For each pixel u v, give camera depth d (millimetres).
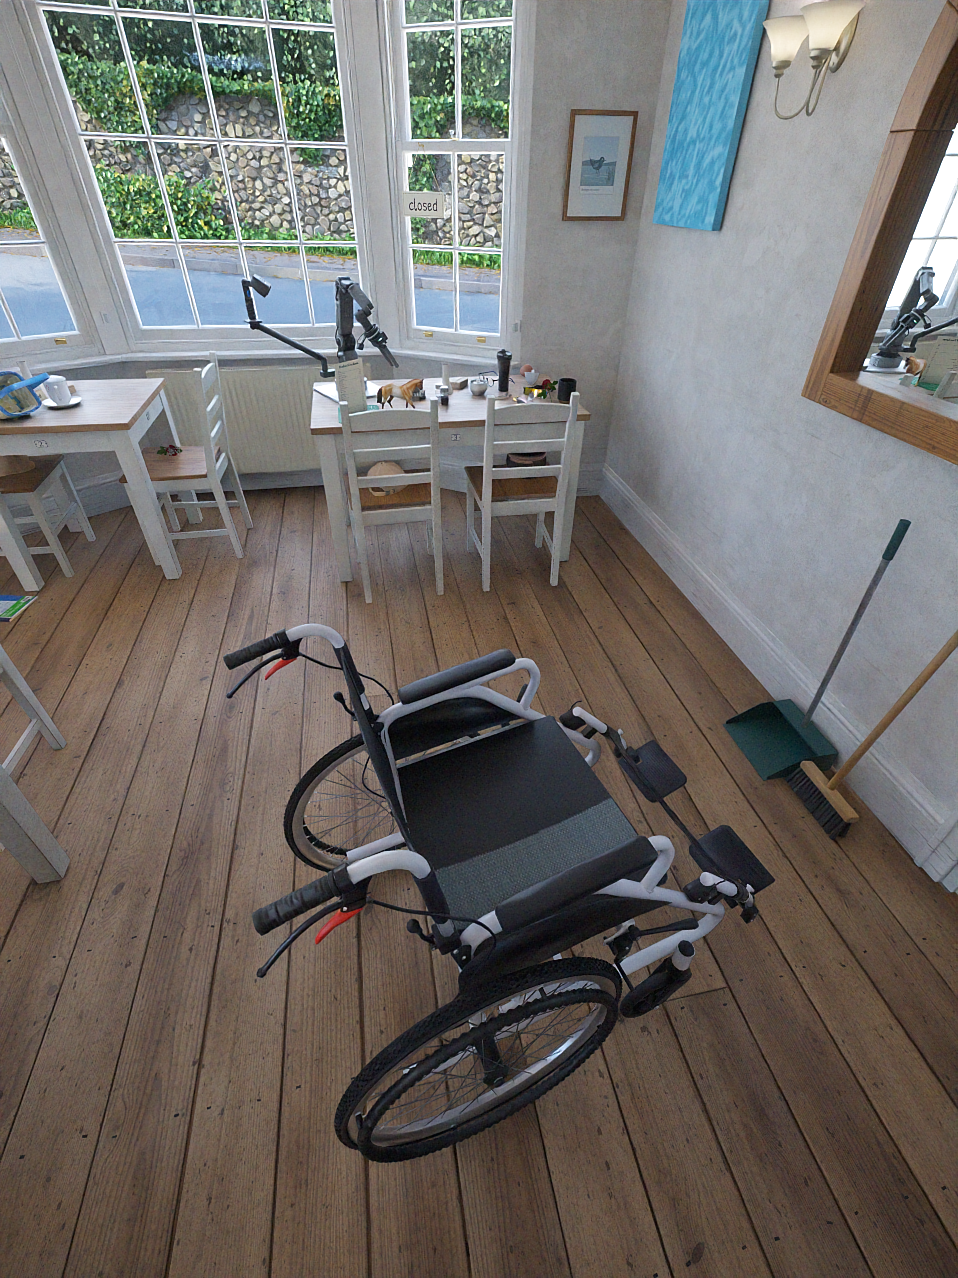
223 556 3067
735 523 2411
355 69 2723
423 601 2776
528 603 2759
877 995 1443
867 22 1622
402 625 2609
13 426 2353
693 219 2397
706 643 2532
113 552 3083
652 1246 1101
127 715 2151
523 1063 1319
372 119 2817
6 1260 1084
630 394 3202
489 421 2327
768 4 1943
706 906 1215
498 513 2635
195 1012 1392
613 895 1093
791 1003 1423
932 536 1581
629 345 3152
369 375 3379
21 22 2461
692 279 2525
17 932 1536
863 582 1816
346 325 2627
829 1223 1130
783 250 1996
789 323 2002
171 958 1486
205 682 2298
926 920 1589
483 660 1311
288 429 3471
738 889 1240
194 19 2574
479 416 2556
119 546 3134
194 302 3161
